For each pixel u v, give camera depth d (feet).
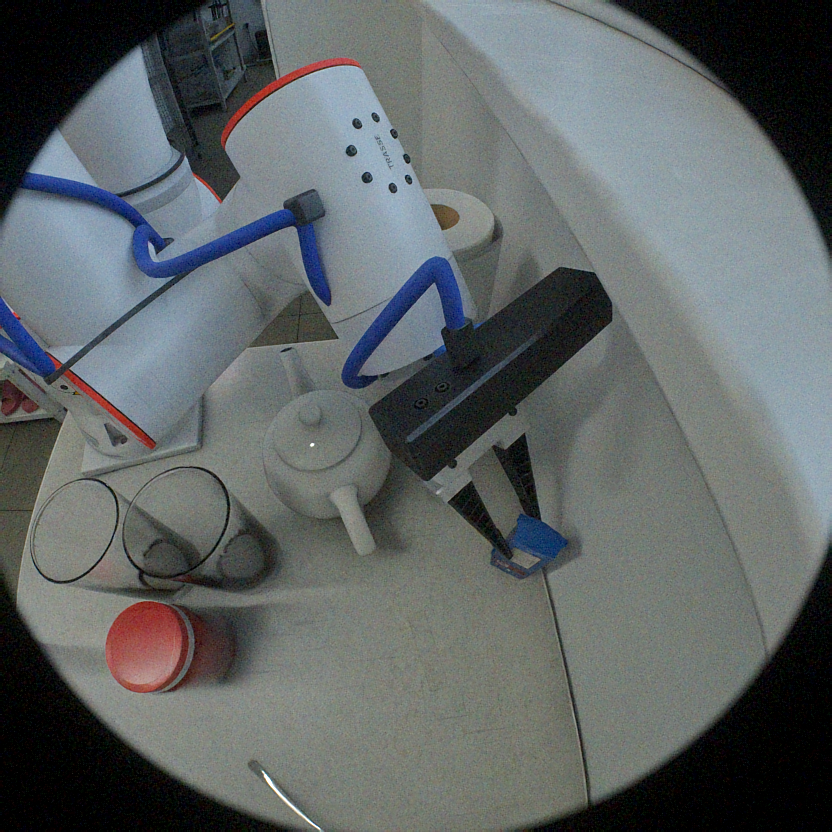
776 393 0.269
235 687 1.030
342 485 1.071
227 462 1.437
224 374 1.672
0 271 0.467
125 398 0.591
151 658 0.805
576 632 0.996
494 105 0.764
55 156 0.473
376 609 1.152
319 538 1.276
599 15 1.206
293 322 5.274
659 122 0.569
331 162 0.515
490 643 1.090
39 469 4.098
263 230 0.518
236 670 1.056
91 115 0.808
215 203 1.295
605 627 0.832
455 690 1.025
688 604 0.553
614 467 0.768
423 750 0.942
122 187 1.006
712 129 0.574
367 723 0.982
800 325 0.309
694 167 0.477
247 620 1.136
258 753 0.933
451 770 0.911
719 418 0.298
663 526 0.617
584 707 0.945
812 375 0.277
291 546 1.262
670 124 0.568
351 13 2.326
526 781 0.883
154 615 0.859
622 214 0.411
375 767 0.919
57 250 0.495
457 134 1.839
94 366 0.565
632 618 0.719
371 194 0.542
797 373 0.279
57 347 0.567
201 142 9.061
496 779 0.892
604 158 0.480
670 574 0.600
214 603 1.162
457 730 0.967
